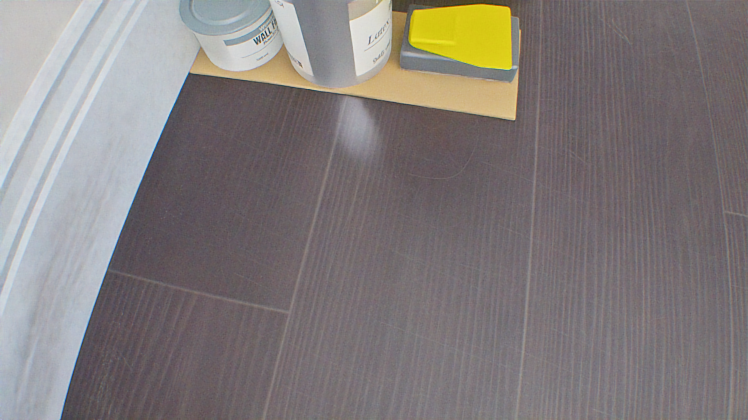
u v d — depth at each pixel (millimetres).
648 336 306
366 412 291
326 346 309
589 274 326
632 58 407
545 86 393
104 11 286
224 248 338
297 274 329
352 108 387
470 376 299
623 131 374
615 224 341
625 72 400
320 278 328
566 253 333
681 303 315
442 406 292
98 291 325
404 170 362
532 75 398
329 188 357
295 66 389
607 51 410
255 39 369
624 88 392
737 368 293
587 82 395
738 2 444
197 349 308
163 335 312
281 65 402
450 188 355
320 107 388
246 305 321
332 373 302
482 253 334
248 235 342
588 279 324
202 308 320
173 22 365
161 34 352
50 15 245
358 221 345
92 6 273
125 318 317
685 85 394
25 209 244
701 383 291
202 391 297
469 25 382
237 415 291
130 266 333
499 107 380
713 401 285
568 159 364
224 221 347
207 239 341
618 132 374
